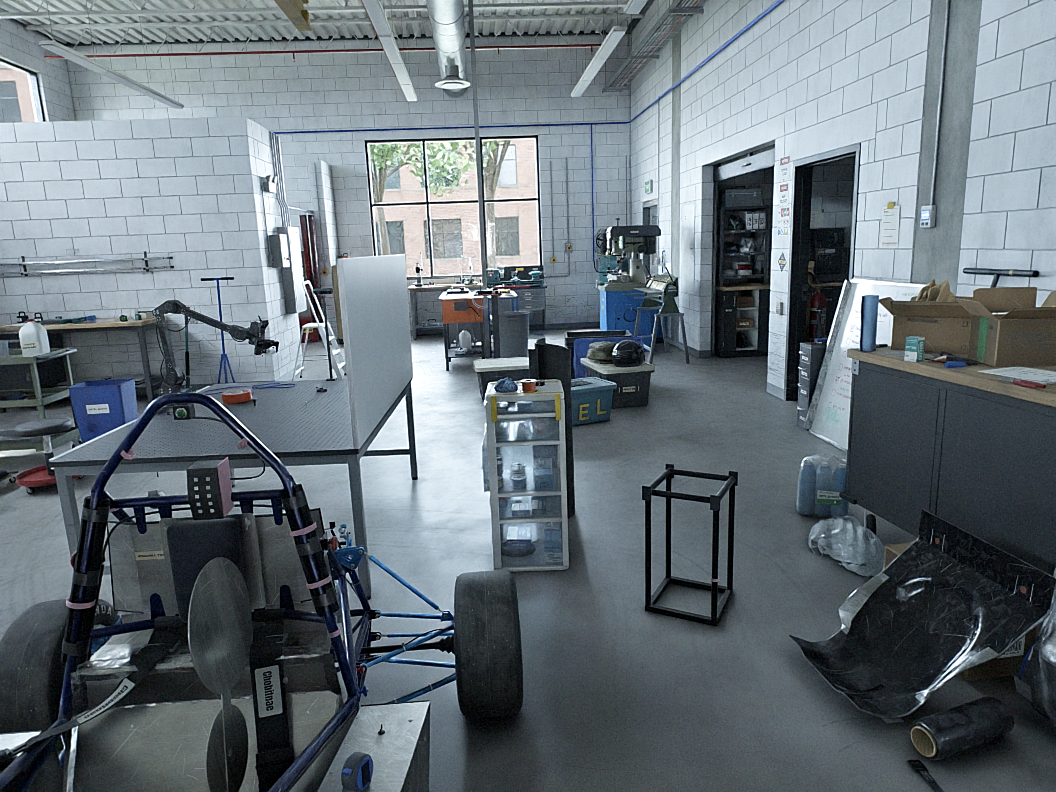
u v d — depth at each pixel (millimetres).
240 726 1633
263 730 1674
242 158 7609
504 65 11888
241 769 1608
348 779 1356
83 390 5312
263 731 1673
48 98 10874
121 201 7612
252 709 1714
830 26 5418
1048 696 2063
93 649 2231
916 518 3083
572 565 3373
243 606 1719
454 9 7657
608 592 3099
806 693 2364
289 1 2765
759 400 6617
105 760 1658
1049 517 2431
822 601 2952
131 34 11092
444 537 3759
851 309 5203
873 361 3265
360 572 3082
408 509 4186
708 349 9075
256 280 7879
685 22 8207
